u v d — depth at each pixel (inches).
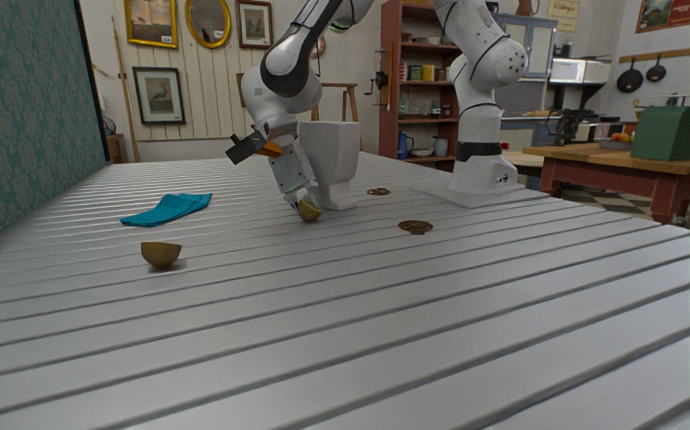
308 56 27.18
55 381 12.62
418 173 52.74
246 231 28.10
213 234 27.49
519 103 140.09
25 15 38.51
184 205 34.04
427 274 20.51
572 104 165.59
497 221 29.99
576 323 15.81
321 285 19.34
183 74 103.46
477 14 32.94
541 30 133.38
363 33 121.28
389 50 117.09
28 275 20.86
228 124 111.72
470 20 33.10
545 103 158.86
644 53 160.91
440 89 138.75
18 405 11.72
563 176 65.97
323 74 119.63
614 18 164.99
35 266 22.07
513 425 10.70
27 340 15.18
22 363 13.54
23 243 25.98
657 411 11.14
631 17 163.99
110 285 19.57
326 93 121.71
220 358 13.71
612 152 60.72
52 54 44.85
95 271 21.42
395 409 11.31
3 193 29.97
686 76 148.15
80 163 50.17
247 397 11.84
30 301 17.99
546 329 15.32
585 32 160.29
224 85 108.40
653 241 25.21
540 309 16.84
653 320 15.89
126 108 99.07
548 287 18.90
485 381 12.43
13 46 34.95
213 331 15.40
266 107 30.20
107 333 15.33
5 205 30.04
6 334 15.33
